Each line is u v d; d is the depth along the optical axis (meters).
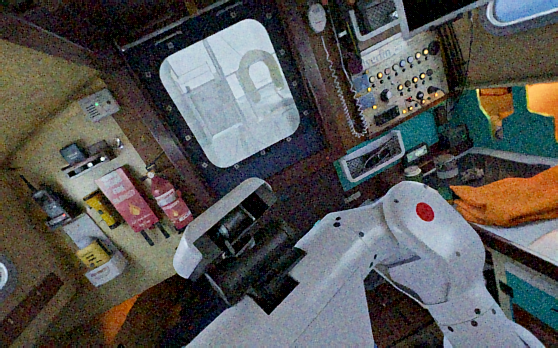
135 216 1.049
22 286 0.870
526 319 0.790
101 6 0.729
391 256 0.410
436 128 1.280
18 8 0.438
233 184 1.184
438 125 1.254
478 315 0.357
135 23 0.916
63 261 1.074
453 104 1.261
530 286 0.726
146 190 1.076
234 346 0.273
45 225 1.030
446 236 0.364
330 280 0.323
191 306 1.670
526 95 0.958
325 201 1.254
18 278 0.866
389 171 1.294
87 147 0.984
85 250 1.015
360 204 1.302
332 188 1.242
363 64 1.101
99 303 1.175
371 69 1.114
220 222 0.292
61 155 0.973
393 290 1.178
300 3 0.998
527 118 0.992
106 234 1.093
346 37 1.040
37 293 0.903
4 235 0.869
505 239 0.736
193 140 1.092
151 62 0.979
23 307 0.839
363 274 0.354
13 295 0.831
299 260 0.334
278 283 0.320
